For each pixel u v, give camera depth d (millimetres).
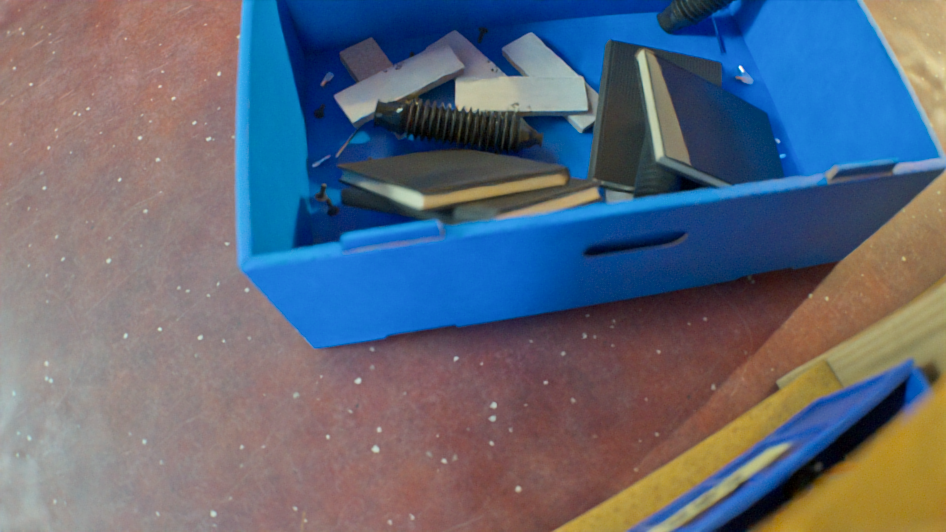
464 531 583
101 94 777
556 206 539
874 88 566
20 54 816
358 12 742
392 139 741
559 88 735
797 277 683
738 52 801
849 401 428
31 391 622
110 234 697
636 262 555
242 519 582
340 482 599
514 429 620
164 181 724
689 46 802
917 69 811
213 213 708
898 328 428
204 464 601
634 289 635
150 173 728
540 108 725
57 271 679
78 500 580
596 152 699
